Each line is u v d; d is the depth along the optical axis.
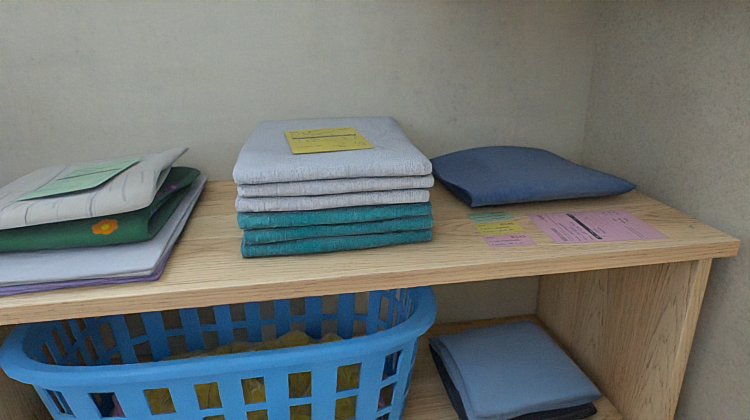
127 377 0.575
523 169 0.781
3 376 0.672
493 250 0.603
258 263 0.582
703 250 0.614
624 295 0.793
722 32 0.652
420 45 0.881
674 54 0.738
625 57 0.847
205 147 0.884
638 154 0.833
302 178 0.572
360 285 0.556
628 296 0.783
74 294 0.521
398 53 0.880
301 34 0.844
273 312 1.018
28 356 0.656
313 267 0.570
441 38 0.882
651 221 0.680
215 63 0.839
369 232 0.605
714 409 0.710
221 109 0.866
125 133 0.855
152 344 0.905
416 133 0.935
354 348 0.614
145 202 0.584
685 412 0.767
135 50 0.813
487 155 0.869
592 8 0.905
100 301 0.515
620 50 0.859
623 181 0.747
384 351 0.656
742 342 0.656
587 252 0.593
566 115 0.969
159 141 0.868
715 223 0.686
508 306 1.104
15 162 0.843
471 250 0.605
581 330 0.927
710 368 0.712
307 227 0.595
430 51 0.887
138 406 0.619
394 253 0.601
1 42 0.779
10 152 0.836
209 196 0.818
